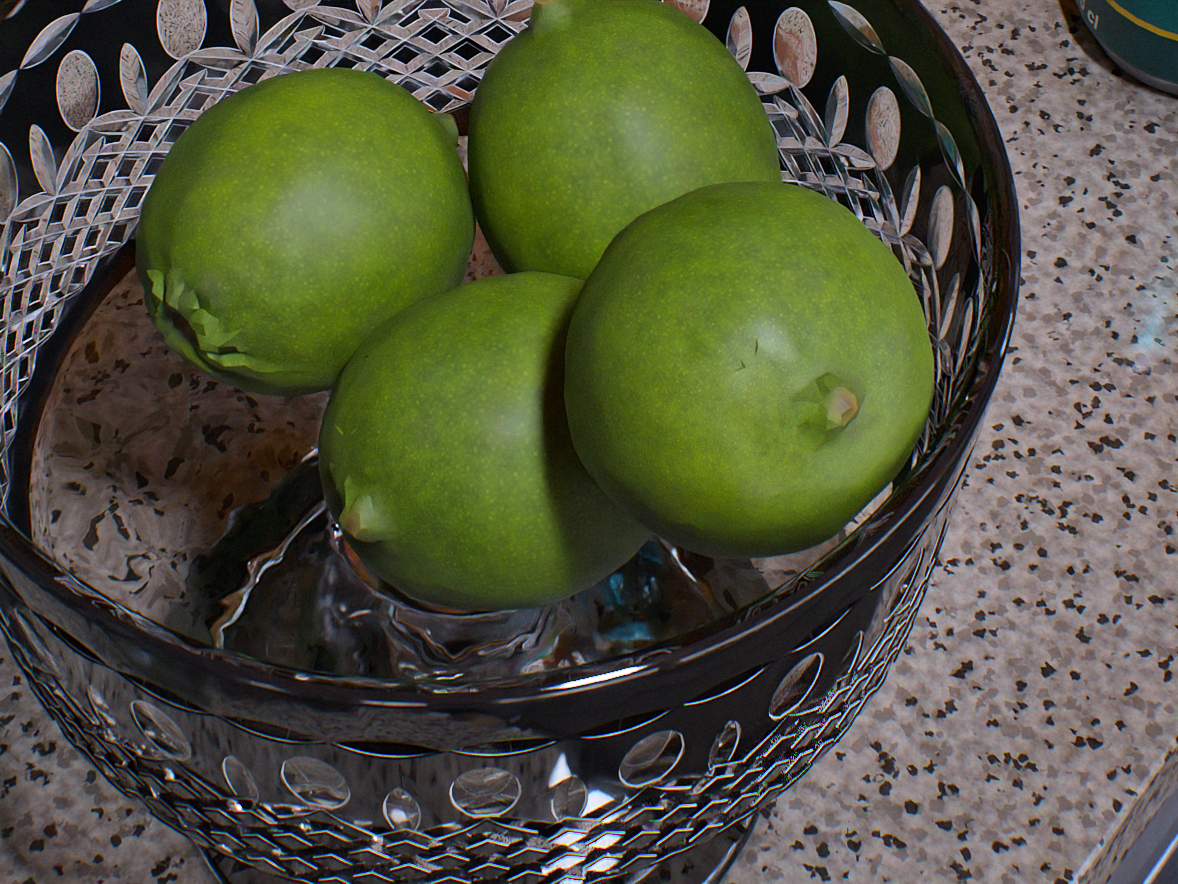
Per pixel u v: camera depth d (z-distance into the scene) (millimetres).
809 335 474
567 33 569
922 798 634
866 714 648
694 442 472
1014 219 521
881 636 516
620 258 496
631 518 532
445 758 469
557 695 456
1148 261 736
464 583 527
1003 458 695
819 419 469
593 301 497
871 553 474
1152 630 662
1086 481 691
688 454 473
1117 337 720
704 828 519
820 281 479
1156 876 895
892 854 625
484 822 489
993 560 676
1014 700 650
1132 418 703
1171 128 767
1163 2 745
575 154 555
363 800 483
